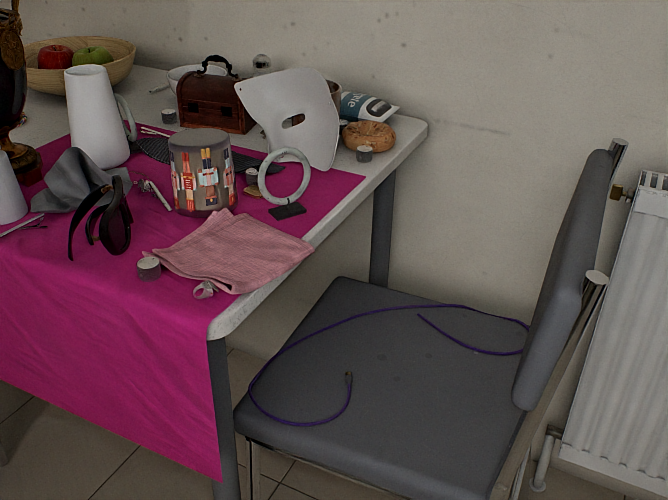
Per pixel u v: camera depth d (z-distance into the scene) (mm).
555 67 1021
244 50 1271
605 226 1108
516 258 1217
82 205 787
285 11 1189
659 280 1007
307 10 1168
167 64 1376
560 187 1111
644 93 980
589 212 730
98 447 1456
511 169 1136
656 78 963
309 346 1027
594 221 717
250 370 1673
